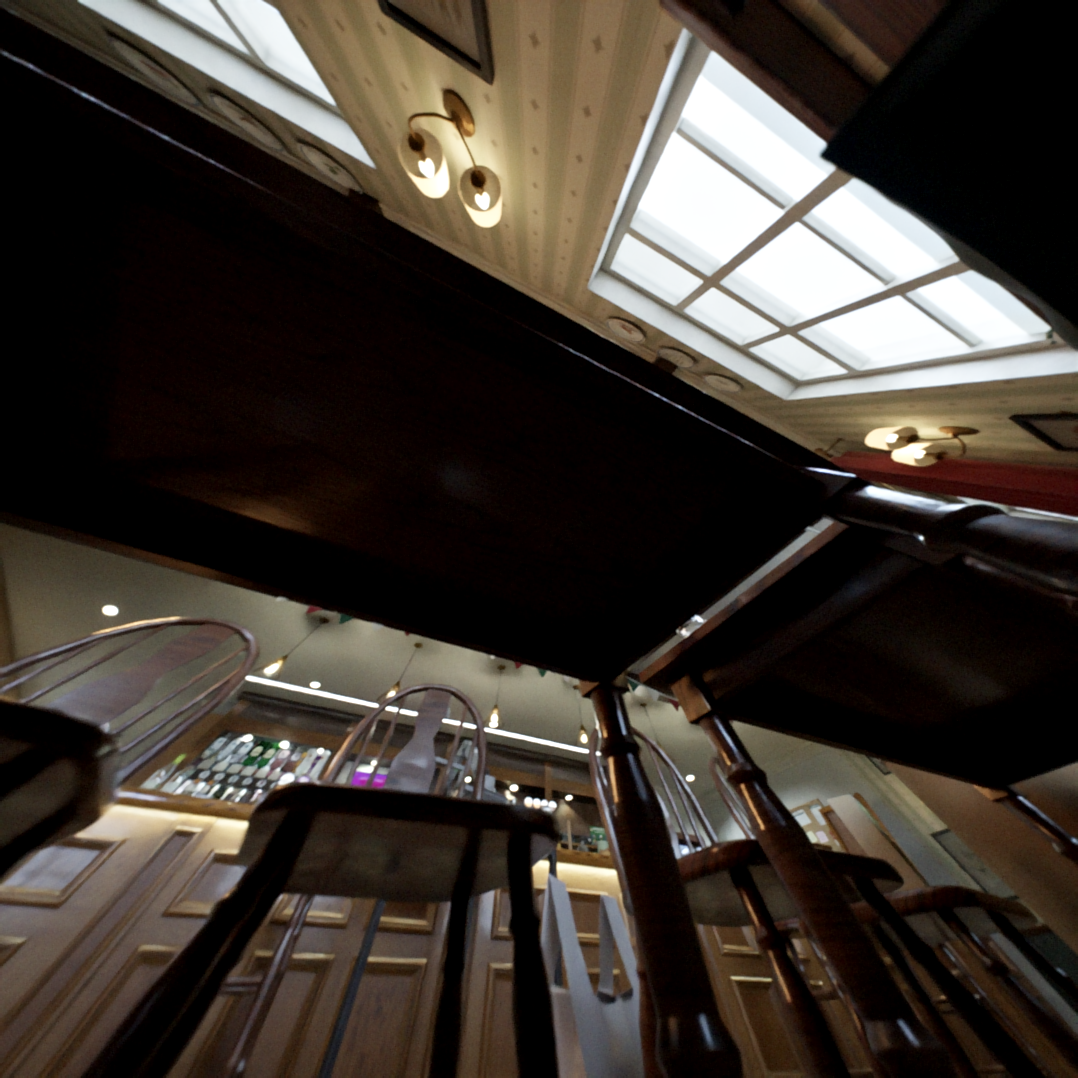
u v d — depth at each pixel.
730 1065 0.224
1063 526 0.221
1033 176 0.173
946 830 3.198
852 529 0.520
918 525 0.293
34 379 0.392
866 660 0.683
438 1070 0.387
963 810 0.953
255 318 0.365
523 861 0.405
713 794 5.107
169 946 1.233
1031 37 0.144
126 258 0.337
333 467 0.453
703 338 1.640
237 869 1.475
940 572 0.567
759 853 0.481
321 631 3.220
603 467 0.460
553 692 3.781
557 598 0.582
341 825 0.379
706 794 5.153
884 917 0.518
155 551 0.427
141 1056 0.230
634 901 0.308
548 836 0.411
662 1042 0.237
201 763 3.079
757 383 1.750
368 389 0.404
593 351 0.388
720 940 1.946
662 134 0.796
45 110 0.245
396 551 0.525
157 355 0.382
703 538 0.523
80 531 0.408
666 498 0.486
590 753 0.915
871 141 0.178
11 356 0.368
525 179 1.011
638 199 1.020
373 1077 1.175
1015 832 0.858
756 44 0.474
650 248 1.217
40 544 2.665
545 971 0.324
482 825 0.392
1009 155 0.168
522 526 0.506
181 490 0.466
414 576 0.551
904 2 0.370
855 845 3.396
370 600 0.510
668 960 0.267
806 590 0.579
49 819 0.357
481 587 0.566
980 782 0.800
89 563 2.767
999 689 0.743
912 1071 0.267
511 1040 1.360
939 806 1.015
